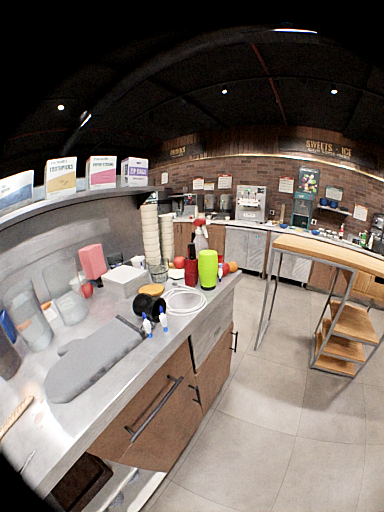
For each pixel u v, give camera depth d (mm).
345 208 2178
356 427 780
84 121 713
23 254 291
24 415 94
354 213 2278
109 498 164
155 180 3517
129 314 457
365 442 648
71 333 346
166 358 382
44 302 433
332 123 1415
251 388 1177
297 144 2069
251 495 488
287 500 431
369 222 2226
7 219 131
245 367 1352
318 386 1163
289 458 689
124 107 1029
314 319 1967
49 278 444
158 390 401
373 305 2261
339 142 1739
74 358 260
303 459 667
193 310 495
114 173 493
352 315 1244
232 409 1019
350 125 1185
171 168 3212
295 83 747
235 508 411
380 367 1234
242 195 2484
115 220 710
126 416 284
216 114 1784
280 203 2809
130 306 492
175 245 3303
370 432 704
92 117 708
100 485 184
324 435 792
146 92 813
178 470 603
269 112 1600
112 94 499
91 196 434
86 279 582
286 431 862
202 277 580
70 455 106
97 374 252
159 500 395
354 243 2232
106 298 520
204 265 551
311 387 1162
